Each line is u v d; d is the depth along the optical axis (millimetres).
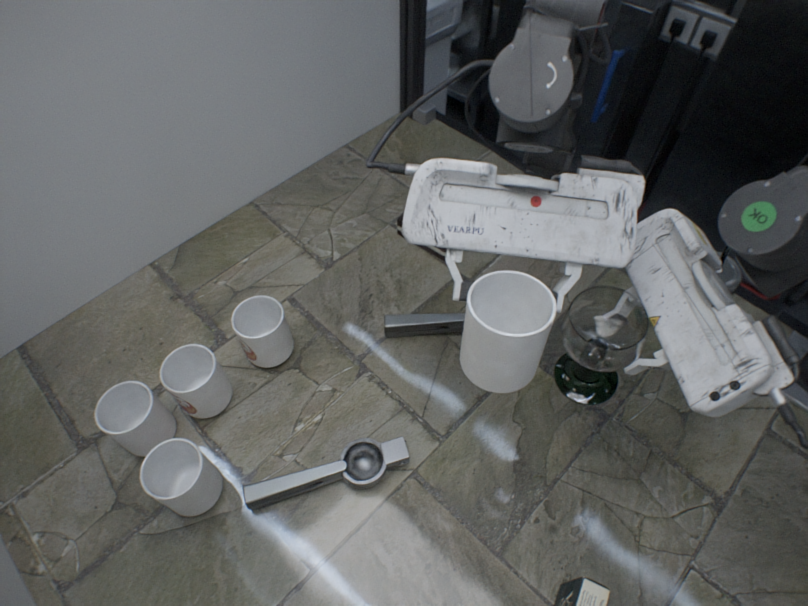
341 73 985
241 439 723
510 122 376
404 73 1096
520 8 1657
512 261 919
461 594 609
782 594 602
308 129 1009
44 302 801
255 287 883
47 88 629
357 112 1084
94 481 685
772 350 400
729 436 725
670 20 1449
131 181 795
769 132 1366
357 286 885
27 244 727
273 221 977
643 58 1544
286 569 624
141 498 673
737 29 1269
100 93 682
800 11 1151
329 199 1013
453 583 616
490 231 430
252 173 970
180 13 697
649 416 744
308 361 798
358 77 1025
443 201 428
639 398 762
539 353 441
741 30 1264
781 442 719
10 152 640
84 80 657
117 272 874
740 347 408
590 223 424
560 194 421
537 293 452
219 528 652
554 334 829
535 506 670
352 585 614
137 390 685
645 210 1807
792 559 626
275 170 1010
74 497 672
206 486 621
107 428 654
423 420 742
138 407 717
